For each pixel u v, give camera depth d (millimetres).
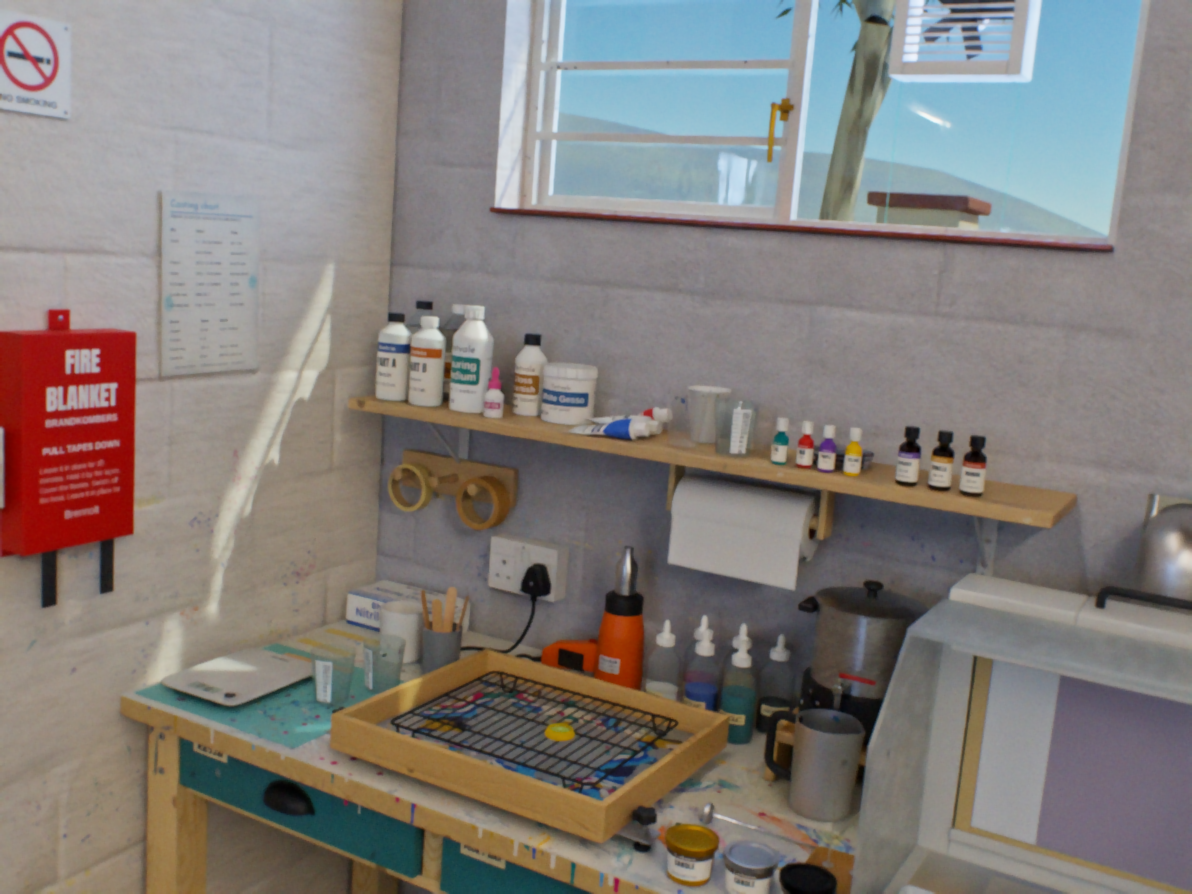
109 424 1820
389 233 2404
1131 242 1745
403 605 2242
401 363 2226
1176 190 1710
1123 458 1781
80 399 1769
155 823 2007
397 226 2411
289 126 2124
